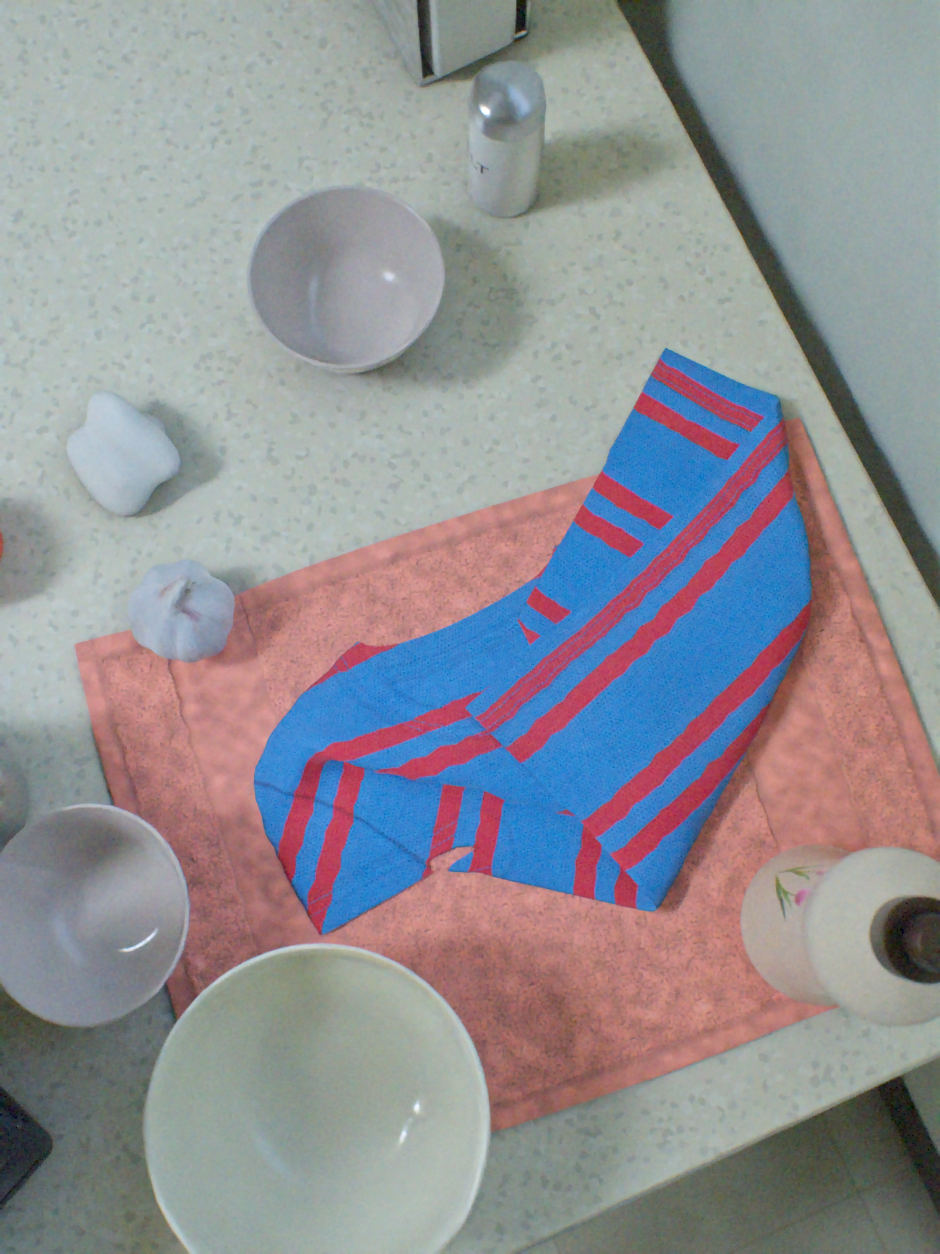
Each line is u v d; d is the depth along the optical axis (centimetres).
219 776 60.9
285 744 60.1
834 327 66.4
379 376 65.3
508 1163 57.7
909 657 62.0
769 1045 58.5
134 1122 58.3
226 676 61.9
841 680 61.4
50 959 57.7
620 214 66.9
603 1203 57.3
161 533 63.8
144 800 60.8
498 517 63.3
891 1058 58.3
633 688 59.7
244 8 69.6
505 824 60.1
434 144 67.8
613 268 66.3
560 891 59.5
